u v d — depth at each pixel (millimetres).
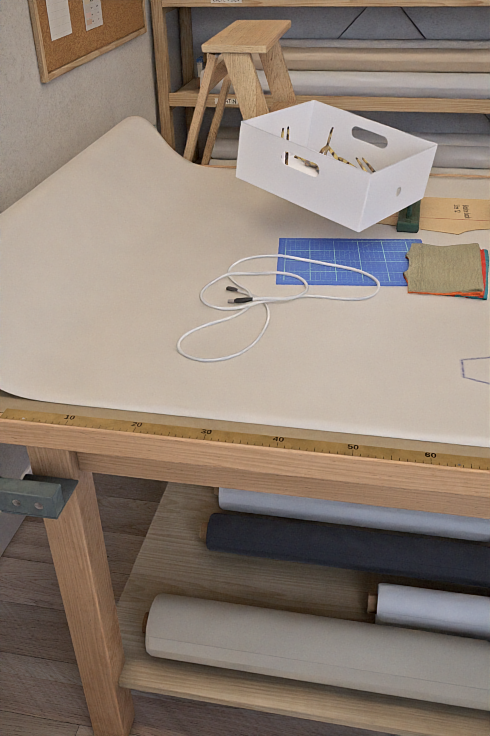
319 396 1051
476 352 1143
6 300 1182
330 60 2838
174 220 1649
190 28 3187
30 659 1722
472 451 941
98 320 1257
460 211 1653
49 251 1332
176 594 1626
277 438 972
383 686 1352
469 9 2985
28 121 1966
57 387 1085
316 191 1416
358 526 1791
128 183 1684
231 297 1322
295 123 1615
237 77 1927
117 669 1438
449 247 1456
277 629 1397
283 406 1032
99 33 2352
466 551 1596
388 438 968
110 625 1371
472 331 1199
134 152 1782
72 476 1130
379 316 1249
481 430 975
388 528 1738
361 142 1593
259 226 1609
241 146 1494
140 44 2770
